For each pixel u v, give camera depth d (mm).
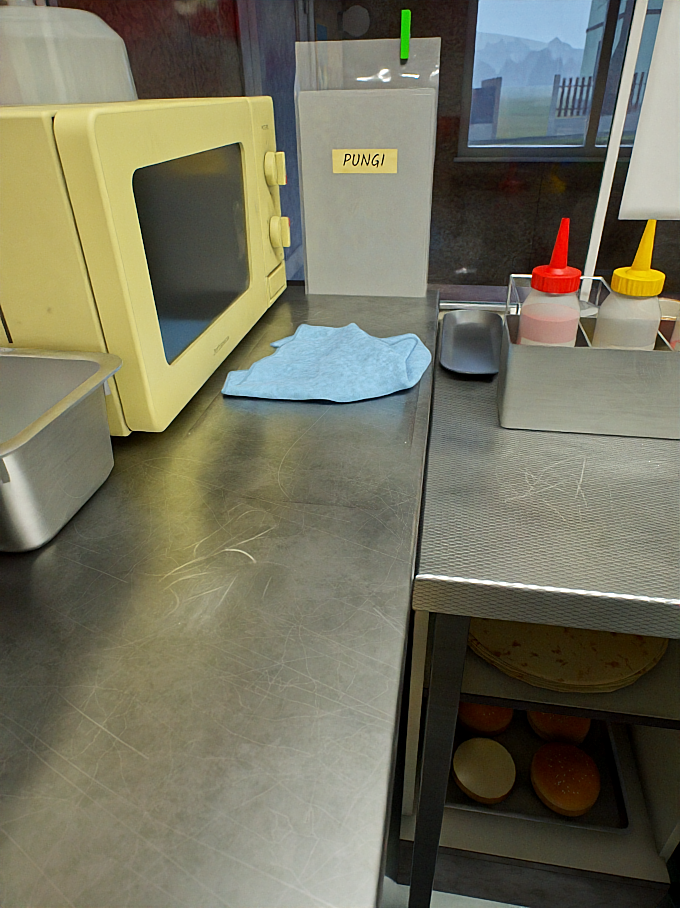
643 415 602
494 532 492
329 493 468
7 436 510
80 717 305
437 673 540
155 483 485
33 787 274
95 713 306
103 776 278
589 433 627
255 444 535
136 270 460
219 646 342
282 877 241
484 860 849
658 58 726
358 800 266
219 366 687
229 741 292
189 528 435
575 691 708
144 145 458
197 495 470
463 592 450
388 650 337
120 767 282
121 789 273
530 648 743
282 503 458
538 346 579
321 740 291
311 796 268
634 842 847
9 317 478
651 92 745
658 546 473
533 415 623
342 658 333
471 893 912
